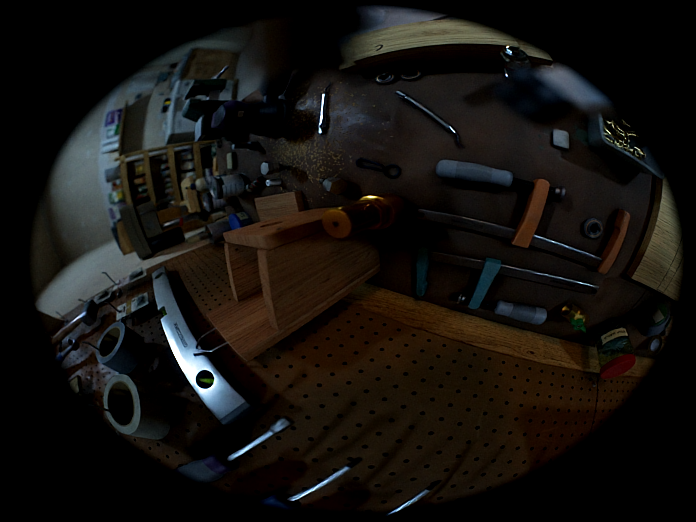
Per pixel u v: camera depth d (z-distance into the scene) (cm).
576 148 8.5
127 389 6.8
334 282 27.0
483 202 20.7
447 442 9.1
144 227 57.0
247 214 57.3
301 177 36.0
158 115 92.1
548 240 16.4
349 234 19.6
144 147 112.1
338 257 26.6
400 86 15.4
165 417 6.5
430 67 10.7
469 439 8.7
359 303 35.0
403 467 6.5
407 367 21.1
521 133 12.2
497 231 20.3
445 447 8.4
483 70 7.5
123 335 13.1
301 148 31.6
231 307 26.0
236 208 61.4
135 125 73.9
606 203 9.2
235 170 49.7
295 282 21.5
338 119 24.0
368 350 24.3
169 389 12.5
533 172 14.4
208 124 30.4
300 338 26.3
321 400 16.4
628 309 8.8
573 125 6.5
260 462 6.0
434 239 27.8
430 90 14.1
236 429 10.2
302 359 22.6
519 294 23.1
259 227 23.4
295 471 5.6
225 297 35.1
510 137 13.5
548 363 16.1
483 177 16.9
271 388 17.4
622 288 10.0
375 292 38.1
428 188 24.1
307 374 20.2
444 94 13.7
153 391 8.9
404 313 32.0
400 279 35.9
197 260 52.5
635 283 7.8
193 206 66.3
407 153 22.5
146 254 60.3
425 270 29.5
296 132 29.7
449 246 27.0
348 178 30.3
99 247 101.3
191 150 156.4
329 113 23.8
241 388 16.6
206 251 59.6
